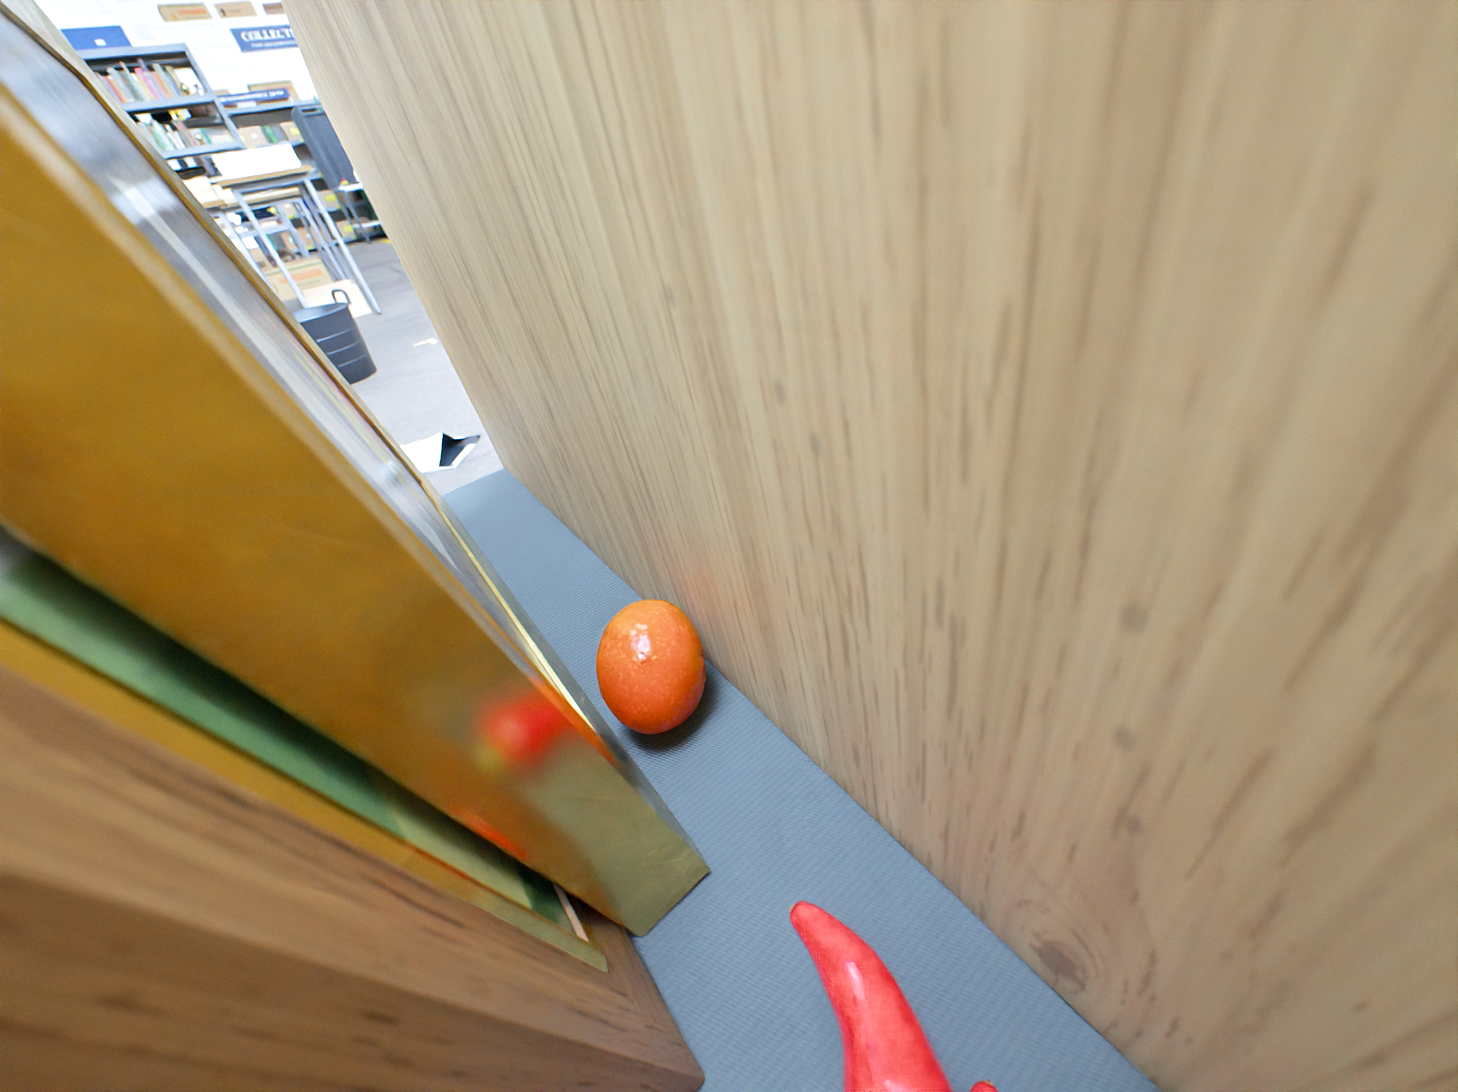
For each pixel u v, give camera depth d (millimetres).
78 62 278
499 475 526
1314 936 92
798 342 119
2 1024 53
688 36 102
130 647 88
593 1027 125
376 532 99
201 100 5250
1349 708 72
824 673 192
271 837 83
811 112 90
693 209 125
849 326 106
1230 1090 130
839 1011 164
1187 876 108
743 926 203
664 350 168
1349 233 52
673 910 210
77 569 78
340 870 92
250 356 109
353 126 333
